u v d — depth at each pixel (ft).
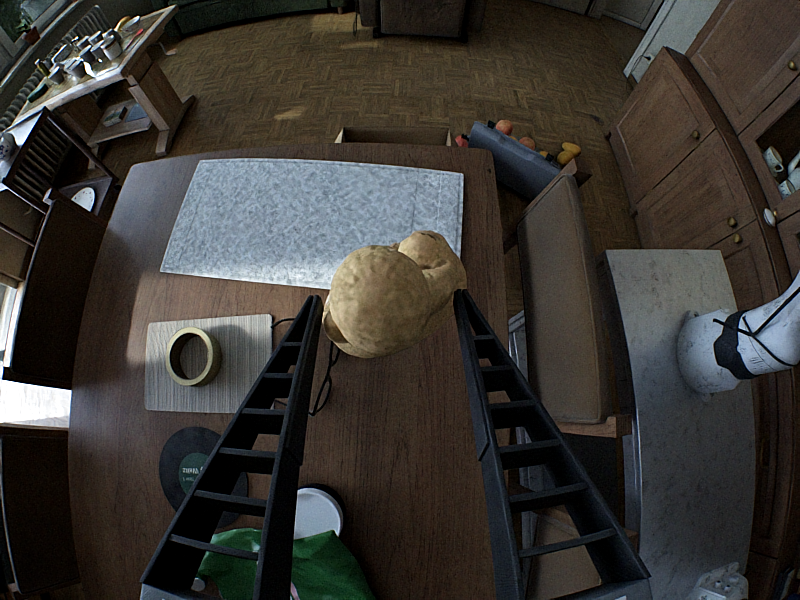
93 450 1.416
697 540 1.261
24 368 1.245
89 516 1.284
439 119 5.175
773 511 1.511
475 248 1.799
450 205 1.857
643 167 4.168
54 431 1.472
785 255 2.083
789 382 1.736
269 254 1.761
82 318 1.649
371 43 5.866
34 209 4.346
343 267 0.287
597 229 4.637
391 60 5.671
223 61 5.818
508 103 5.360
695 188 3.124
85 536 1.235
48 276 1.466
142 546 1.273
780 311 0.909
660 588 1.186
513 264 4.437
